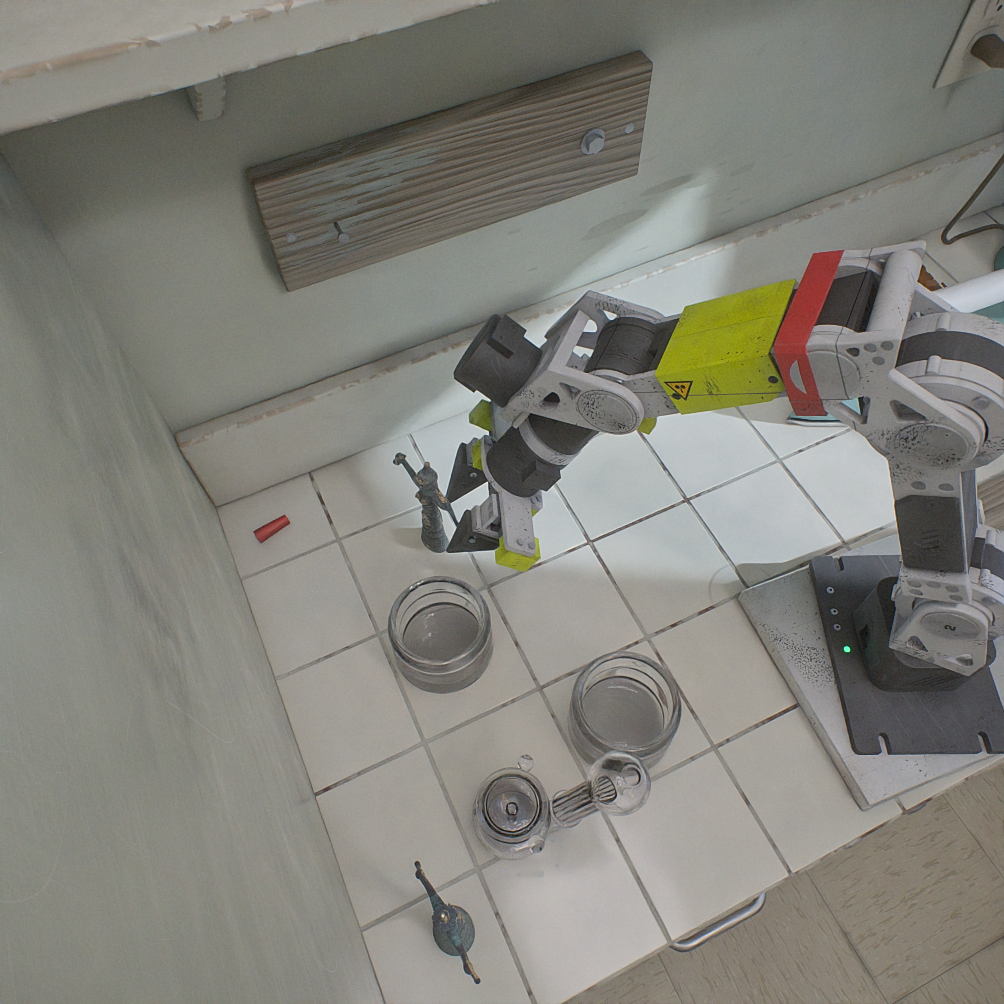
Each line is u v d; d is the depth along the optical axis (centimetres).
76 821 22.3
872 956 142.1
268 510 84.0
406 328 78.3
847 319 45.6
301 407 77.5
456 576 79.8
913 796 68.8
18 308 39.0
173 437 74.7
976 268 99.8
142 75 30.3
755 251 89.6
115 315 63.5
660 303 89.4
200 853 31.9
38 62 28.9
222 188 59.2
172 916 26.4
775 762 70.3
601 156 69.3
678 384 52.5
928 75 82.8
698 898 65.1
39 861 19.5
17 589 24.8
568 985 62.3
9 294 38.4
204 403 74.6
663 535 81.8
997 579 58.4
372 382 79.1
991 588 57.9
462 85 61.1
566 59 63.2
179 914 27.1
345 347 76.7
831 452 86.5
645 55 64.9
